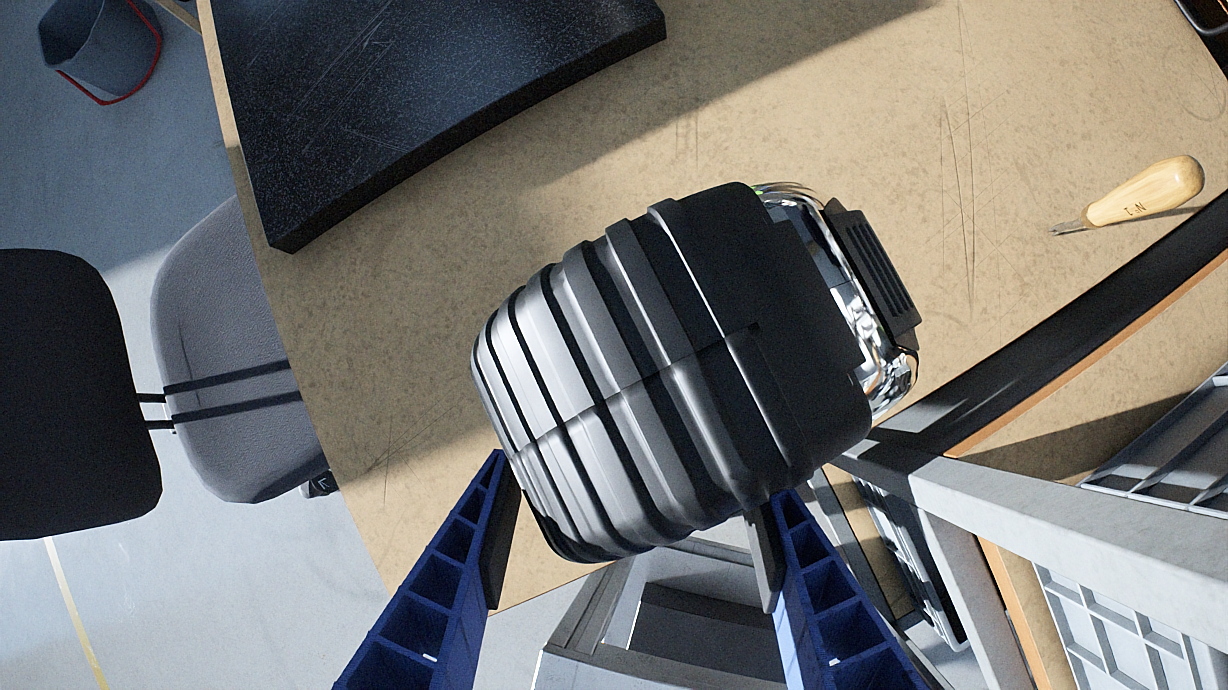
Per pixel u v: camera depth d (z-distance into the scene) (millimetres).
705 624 841
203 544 1216
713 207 87
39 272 573
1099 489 304
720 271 84
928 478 342
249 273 772
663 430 82
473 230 400
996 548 341
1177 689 206
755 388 80
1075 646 309
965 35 375
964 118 369
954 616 820
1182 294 338
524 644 1112
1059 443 341
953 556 368
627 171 391
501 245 396
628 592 956
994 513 249
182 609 1209
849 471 569
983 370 591
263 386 752
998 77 369
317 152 388
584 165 395
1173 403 331
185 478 1238
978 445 348
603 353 85
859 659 75
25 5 1572
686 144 389
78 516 506
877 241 100
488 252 397
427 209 405
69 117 1433
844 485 944
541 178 398
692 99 392
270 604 1181
